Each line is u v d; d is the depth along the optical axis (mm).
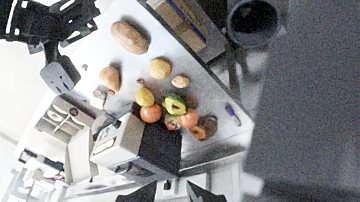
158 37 554
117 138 662
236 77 1018
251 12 1276
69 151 983
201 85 680
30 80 2020
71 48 1656
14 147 3309
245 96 1080
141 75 669
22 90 2173
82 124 883
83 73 682
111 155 684
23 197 1604
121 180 1332
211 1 1274
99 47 593
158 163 727
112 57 620
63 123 933
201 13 1119
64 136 1007
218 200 141
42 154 1229
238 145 841
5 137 3226
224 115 789
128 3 481
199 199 149
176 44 567
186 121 713
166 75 623
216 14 1342
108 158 708
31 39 211
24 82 2055
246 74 1180
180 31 970
